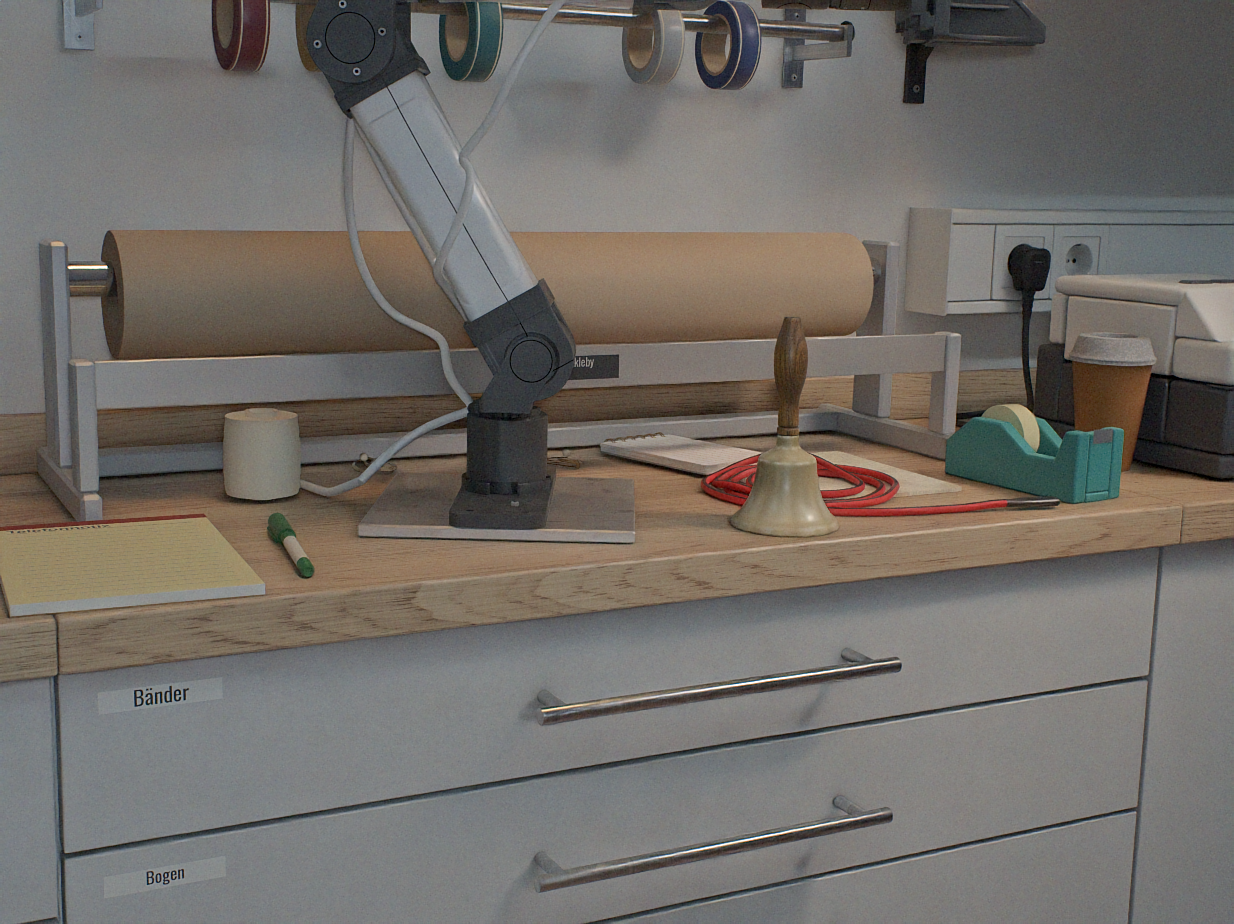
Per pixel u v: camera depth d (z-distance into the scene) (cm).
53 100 132.6
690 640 116.4
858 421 163.2
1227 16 189.9
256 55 128.2
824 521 120.2
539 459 122.6
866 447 158.1
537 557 110.8
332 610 101.2
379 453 143.9
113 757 98.5
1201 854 145.5
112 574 100.6
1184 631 139.6
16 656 92.9
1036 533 127.2
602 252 141.5
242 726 101.9
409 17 121.9
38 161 132.9
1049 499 130.7
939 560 123.1
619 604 110.8
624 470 143.2
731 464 141.1
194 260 125.1
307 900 106.1
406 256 133.1
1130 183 187.5
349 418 147.2
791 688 121.3
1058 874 137.7
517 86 150.9
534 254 138.4
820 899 126.1
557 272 138.7
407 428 150.0
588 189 156.0
